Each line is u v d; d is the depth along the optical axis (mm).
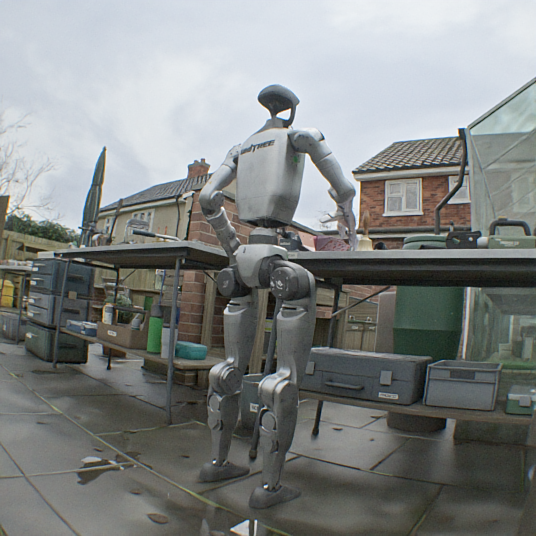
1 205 5207
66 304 2876
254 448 1460
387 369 1298
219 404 1208
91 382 2365
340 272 1771
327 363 1431
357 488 1176
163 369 3144
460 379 1168
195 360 2036
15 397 1614
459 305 2003
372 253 1273
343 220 1425
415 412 1165
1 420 1256
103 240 2316
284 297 1096
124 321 3783
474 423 1696
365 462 1448
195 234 2992
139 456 1285
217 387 1212
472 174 1910
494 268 1069
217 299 3121
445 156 11516
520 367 1768
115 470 1110
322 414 2306
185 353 2051
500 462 1313
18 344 3218
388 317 3370
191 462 1317
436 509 965
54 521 700
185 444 1514
